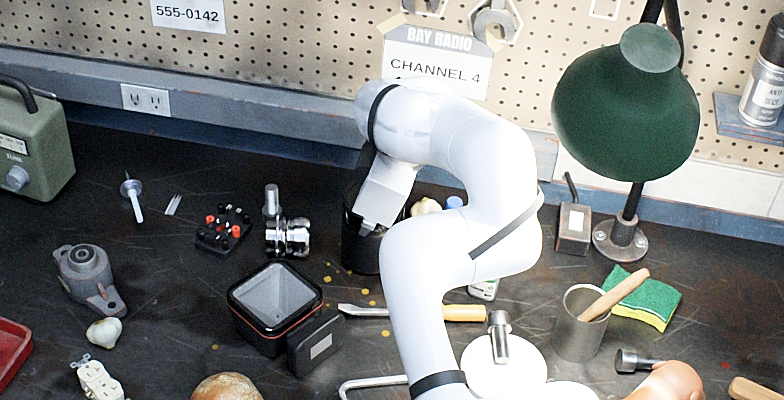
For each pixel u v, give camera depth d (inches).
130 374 48.48
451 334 52.00
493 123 38.11
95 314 51.13
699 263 57.15
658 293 53.80
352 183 53.19
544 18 51.48
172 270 53.88
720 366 51.46
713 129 54.21
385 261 37.88
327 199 58.97
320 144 60.10
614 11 50.37
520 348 47.82
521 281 55.16
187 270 53.97
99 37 57.73
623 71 33.08
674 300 53.47
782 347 52.68
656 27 33.29
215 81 58.73
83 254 51.15
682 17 49.80
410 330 36.31
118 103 59.52
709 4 48.95
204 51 57.09
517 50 53.18
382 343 51.24
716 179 57.56
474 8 51.87
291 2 53.70
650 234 58.70
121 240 55.24
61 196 57.50
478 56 53.90
